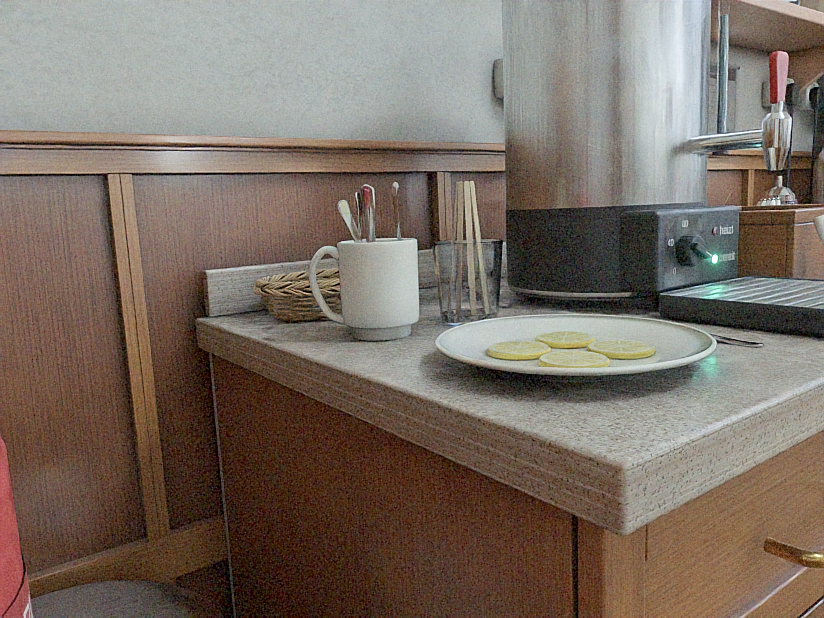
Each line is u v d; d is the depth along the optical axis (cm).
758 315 59.4
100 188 77.2
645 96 69.9
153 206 80.9
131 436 82.0
